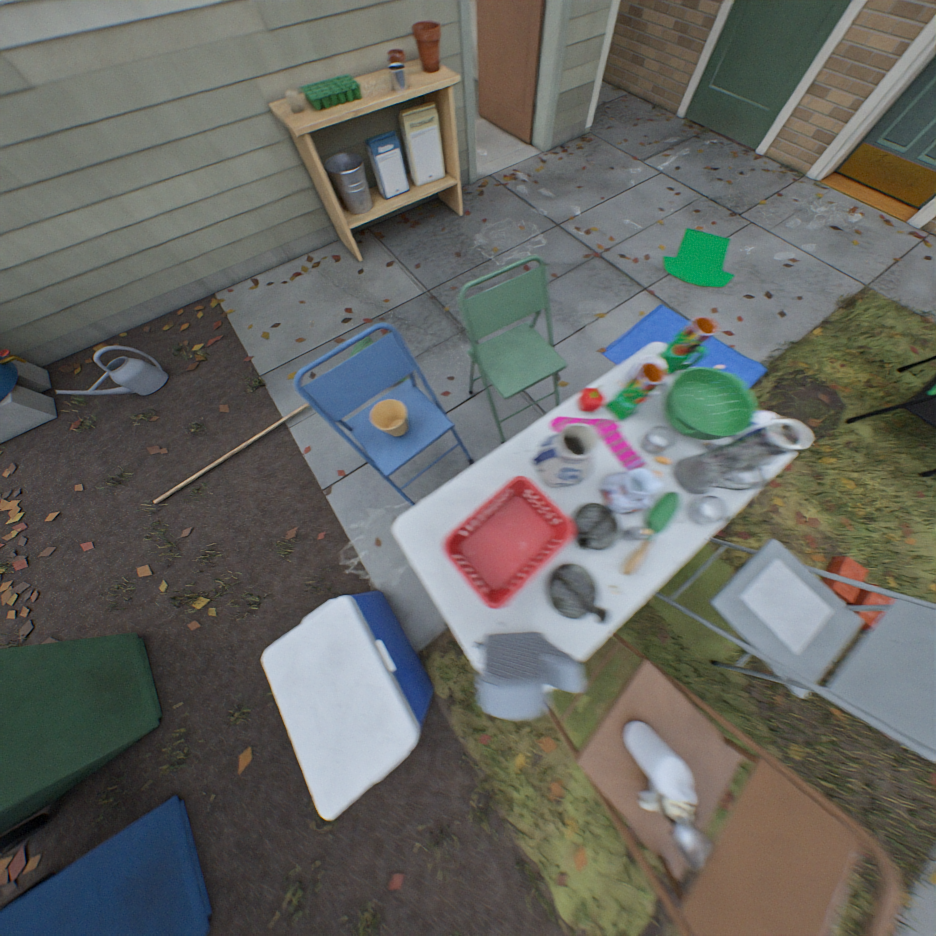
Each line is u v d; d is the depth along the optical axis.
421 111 1.968
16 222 1.513
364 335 1.019
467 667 1.298
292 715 0.946
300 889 1.049
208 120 1.626
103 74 1.364
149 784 1.164
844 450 1.673
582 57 2.502
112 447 1.735
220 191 1.850
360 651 1.011
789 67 2.481
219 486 1.635
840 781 1.145
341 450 1.707
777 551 1.054
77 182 1.532
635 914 1.019
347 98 1.687
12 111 1.306
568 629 0.711
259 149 1.818
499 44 2.619
